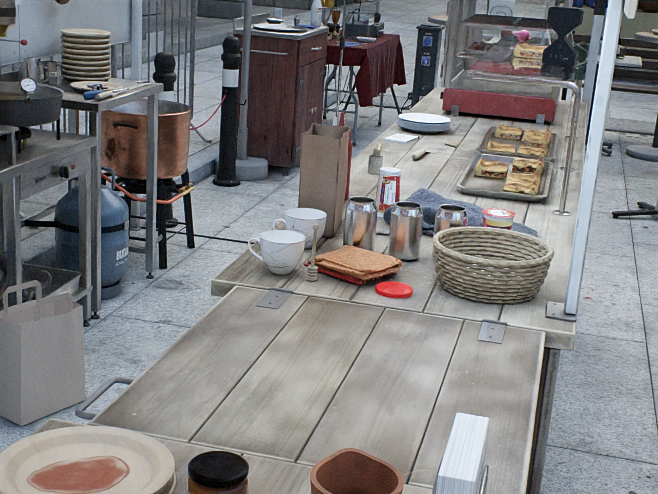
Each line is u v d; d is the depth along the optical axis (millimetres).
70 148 3556
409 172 2878
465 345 1675
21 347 3059
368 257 1984
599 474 3087
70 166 3595
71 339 3205
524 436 1379
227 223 5413
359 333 1694
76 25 4382
